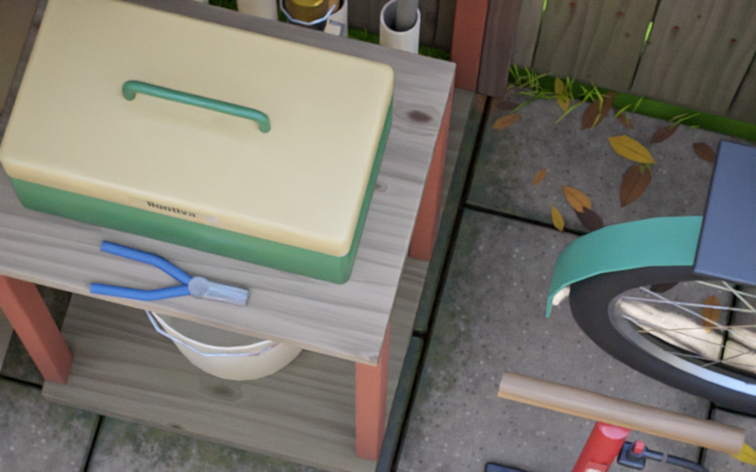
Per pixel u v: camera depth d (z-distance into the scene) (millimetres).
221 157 2024
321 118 2038
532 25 2723
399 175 2178
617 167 2873
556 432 2765
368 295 2140
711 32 2608
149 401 2725
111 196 2039
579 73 2830
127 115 2035
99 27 2061
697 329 2809
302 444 2712
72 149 2024
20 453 2744
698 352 2800
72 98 2039
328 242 2007
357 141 2031
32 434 2751
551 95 2902
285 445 2712
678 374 2695
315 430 2718
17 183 2076
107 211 2092
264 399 2729
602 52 2745
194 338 2746
